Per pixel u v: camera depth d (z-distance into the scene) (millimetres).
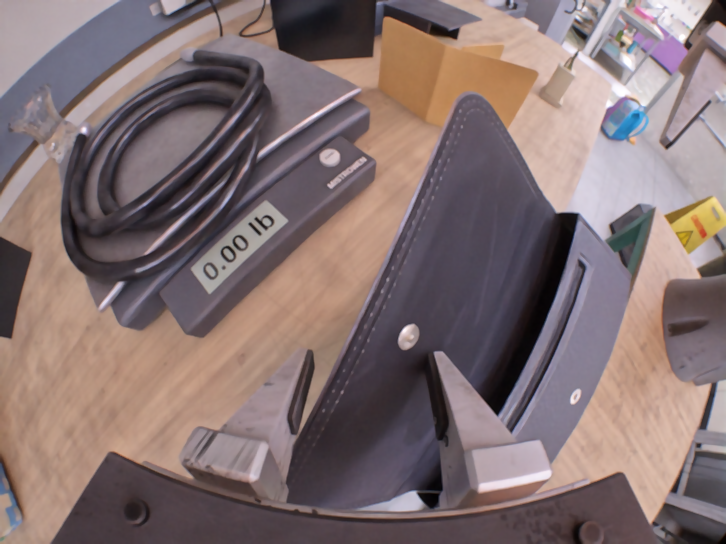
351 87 252
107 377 214
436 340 101
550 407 126
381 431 98
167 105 238
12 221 283
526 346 138
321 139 245
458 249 96
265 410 70
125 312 192
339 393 83
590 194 1367
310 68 265
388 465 108
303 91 250
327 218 250
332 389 81
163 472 51
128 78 389
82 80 287
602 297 126
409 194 276
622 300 132
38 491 150
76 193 203
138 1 256
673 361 304
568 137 319
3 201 284
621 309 132
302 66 267
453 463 61
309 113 238
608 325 129
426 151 296
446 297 98
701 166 1224
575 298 125
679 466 236
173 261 187
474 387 133
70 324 229
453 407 70
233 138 189
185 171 180
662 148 1542
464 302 105
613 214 1328
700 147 1142
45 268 252
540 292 137
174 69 284
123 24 271
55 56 210
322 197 229
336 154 237
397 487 122
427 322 96
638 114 1227
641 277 374
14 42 145
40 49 190
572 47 2194
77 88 289
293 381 83
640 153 1573
